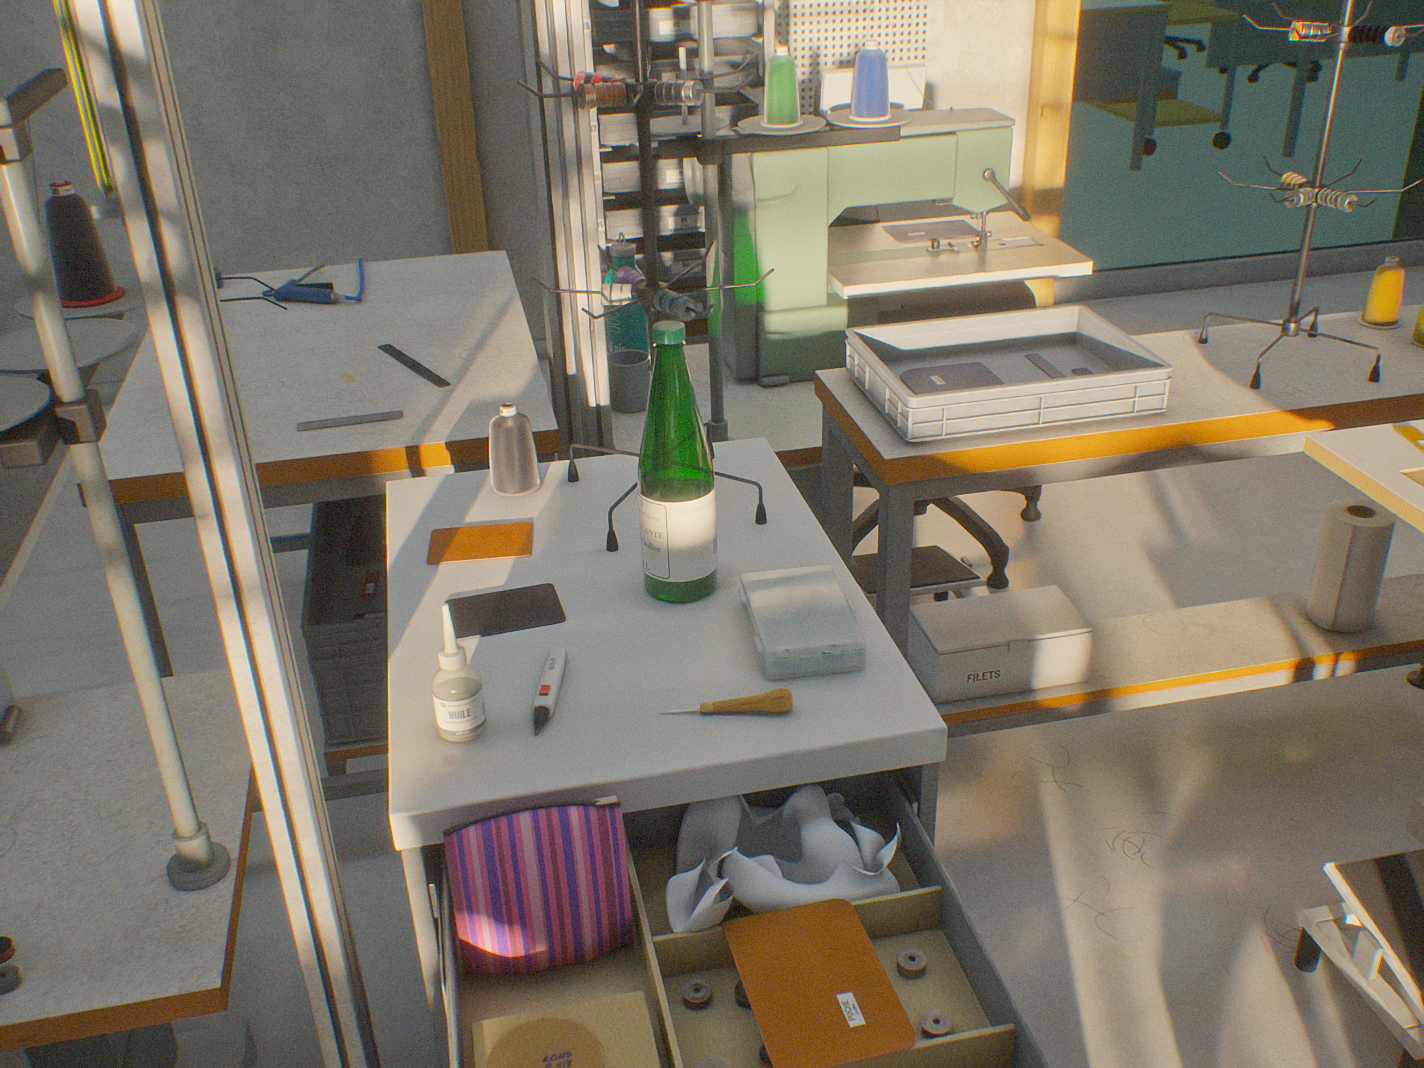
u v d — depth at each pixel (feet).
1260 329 7.436
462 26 12.893
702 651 4.514
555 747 4.073
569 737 4.115
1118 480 11.767
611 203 11.975
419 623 4.732
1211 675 7.711
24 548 5.173
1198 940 7.002
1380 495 5.092
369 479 6.653
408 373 7.450
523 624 4.688
